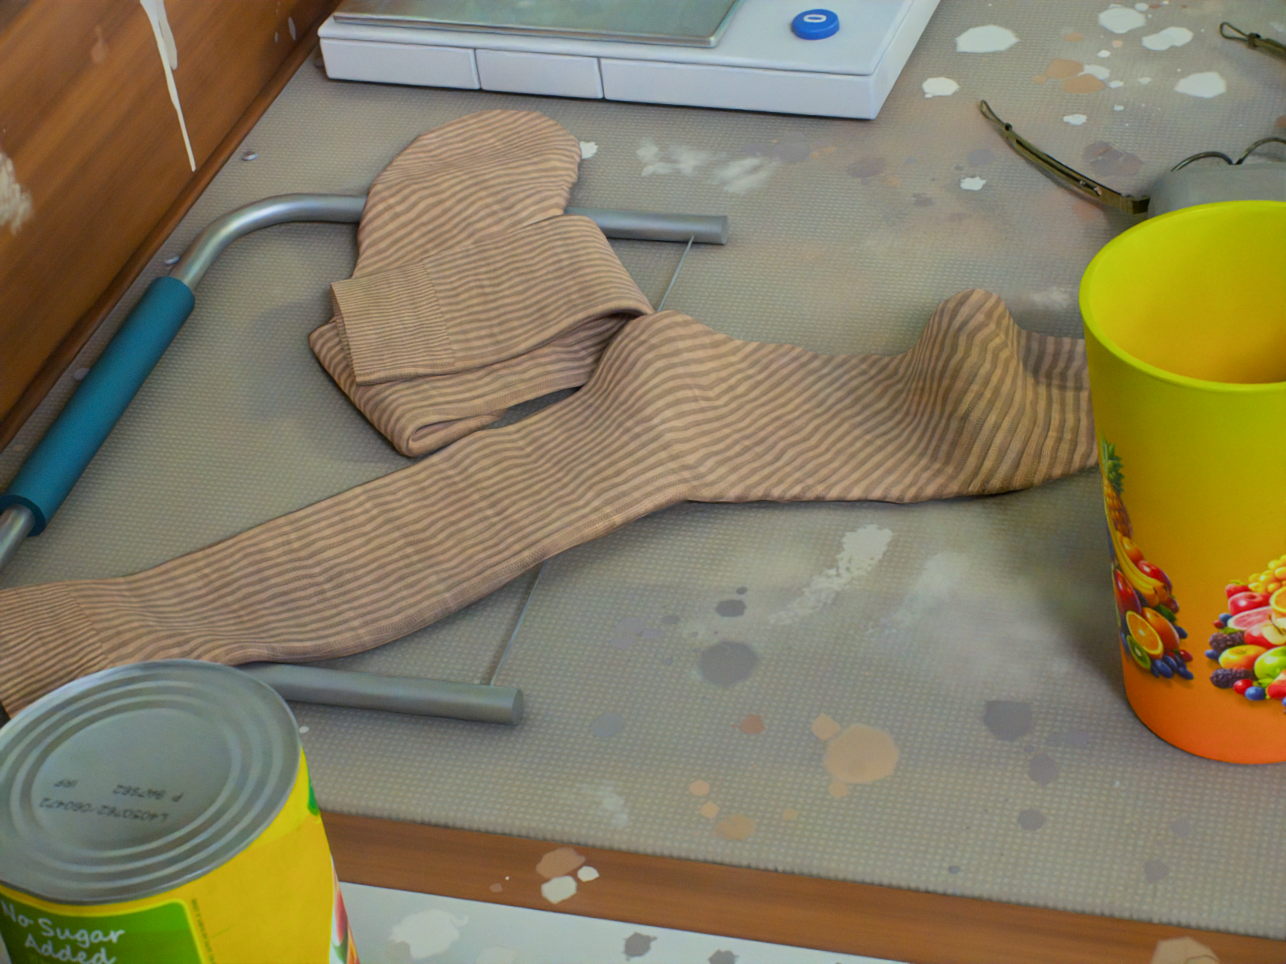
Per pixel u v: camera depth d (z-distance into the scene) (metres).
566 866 0.714
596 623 0.790
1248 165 0.879
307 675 0.771
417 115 1.041
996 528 0.802
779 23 1.010
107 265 0.967
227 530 0.847
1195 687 0.700
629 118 1.019
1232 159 0.946
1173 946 0.667
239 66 1.051
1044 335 0.868
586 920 0.697
